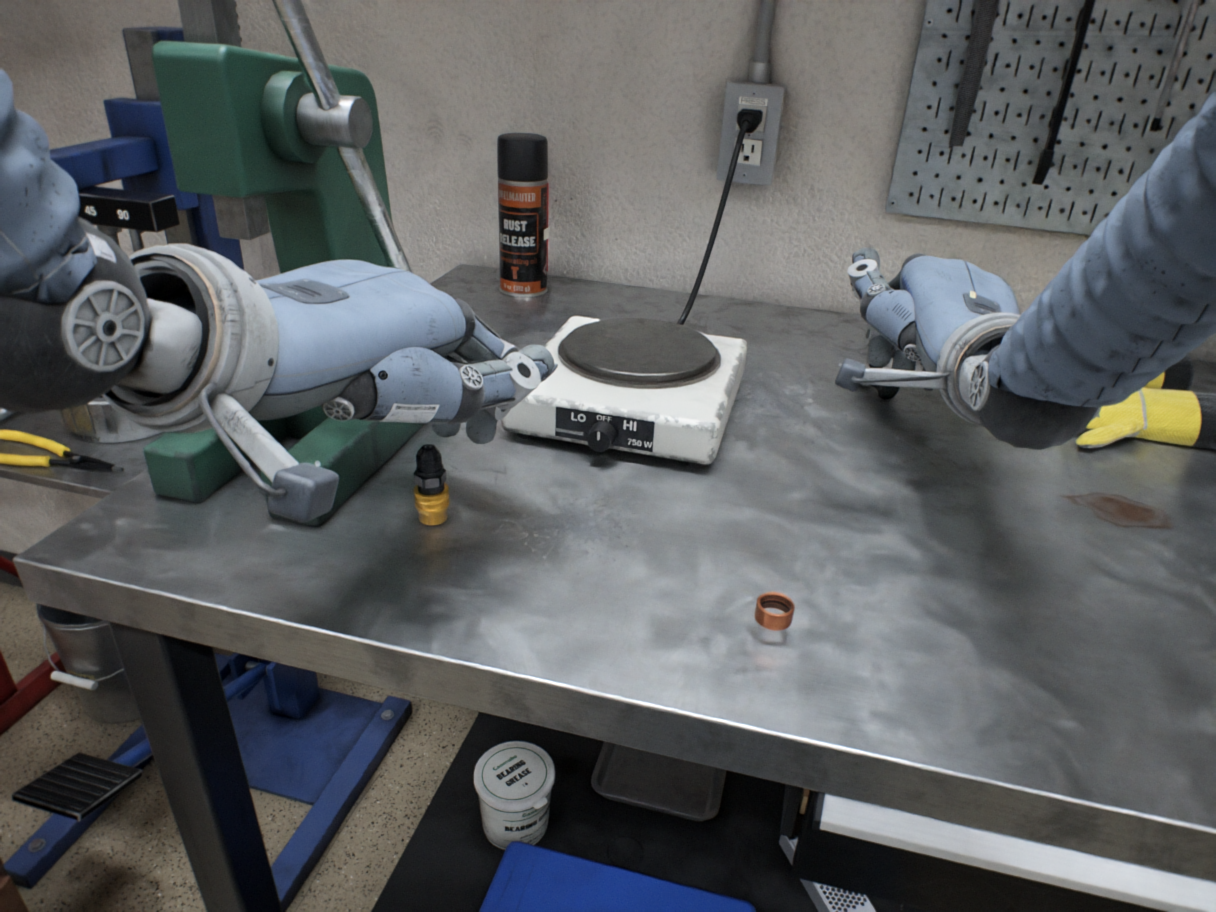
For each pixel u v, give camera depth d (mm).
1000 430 578
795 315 1118
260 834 822
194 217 1139
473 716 1660
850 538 663
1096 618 591
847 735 486
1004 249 1059
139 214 934
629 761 1356
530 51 1089
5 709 1553
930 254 1085
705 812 1277
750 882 1182
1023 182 1018
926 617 583
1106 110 944
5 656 1732
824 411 864
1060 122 930
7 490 1776
